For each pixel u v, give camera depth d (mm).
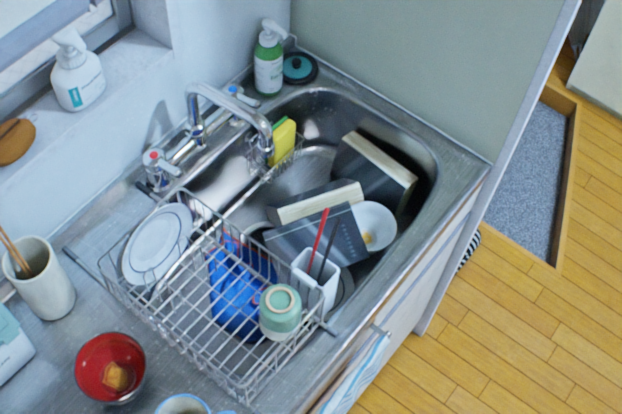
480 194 1336
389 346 1601
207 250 1327
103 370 981
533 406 1850
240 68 1300
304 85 1340
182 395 894
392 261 1128
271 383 1001
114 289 1014
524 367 1916
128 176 1164
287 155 1295
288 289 985
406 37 1170
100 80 996
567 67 2635
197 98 1119
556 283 2077
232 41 1219
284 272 1234
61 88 949
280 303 977
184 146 1184
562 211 2261
